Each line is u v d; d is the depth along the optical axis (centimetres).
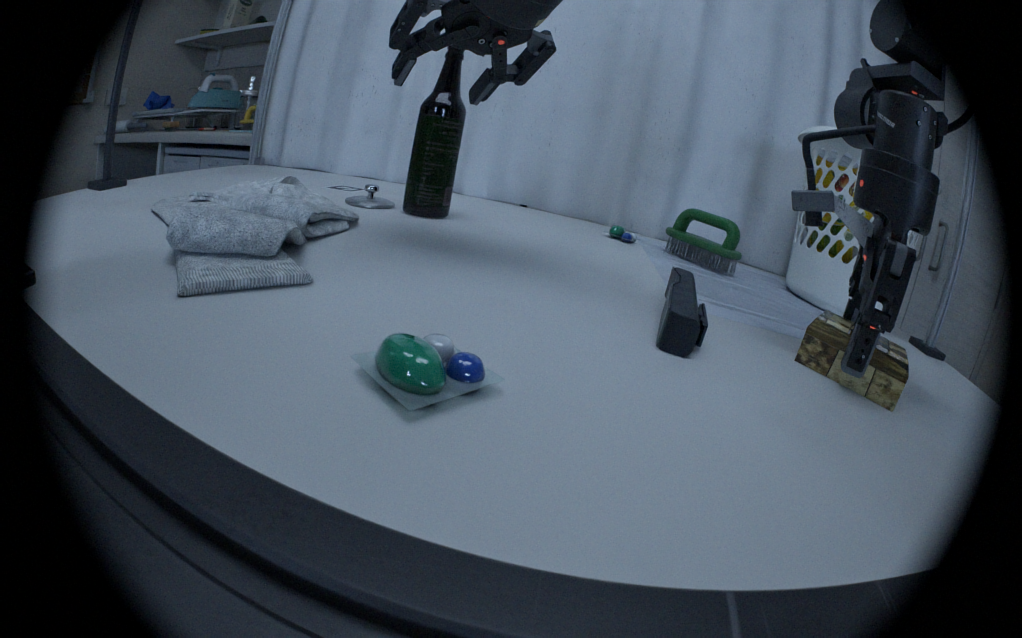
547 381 20.5
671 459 16.0
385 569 5.3
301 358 17.5
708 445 17.3
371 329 21.7
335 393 15.9
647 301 37.1
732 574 10.4
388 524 10.7
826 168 50.3
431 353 16.5
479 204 73.6
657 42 69.8
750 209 76.5
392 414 15.6
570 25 72.6
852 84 26.6
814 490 14.6
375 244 37.2
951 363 82.8
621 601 5.4
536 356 22.8
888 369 23.9
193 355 15.2
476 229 51.8
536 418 17.3
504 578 5.6
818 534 11.9
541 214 76.7
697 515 13.0
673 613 5.2
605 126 78.0
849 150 45.8
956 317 78.9
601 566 10.6
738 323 36.8
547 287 34.9
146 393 11.9
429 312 25.4
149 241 26.5
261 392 14.5
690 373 24.3
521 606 5.2
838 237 49.7
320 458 12.3
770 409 21.5
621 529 12.1
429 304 26.6
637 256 57.1
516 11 27.4
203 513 5.0
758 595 5.5
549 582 5.7
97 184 40.8
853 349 24.9
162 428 6.2
